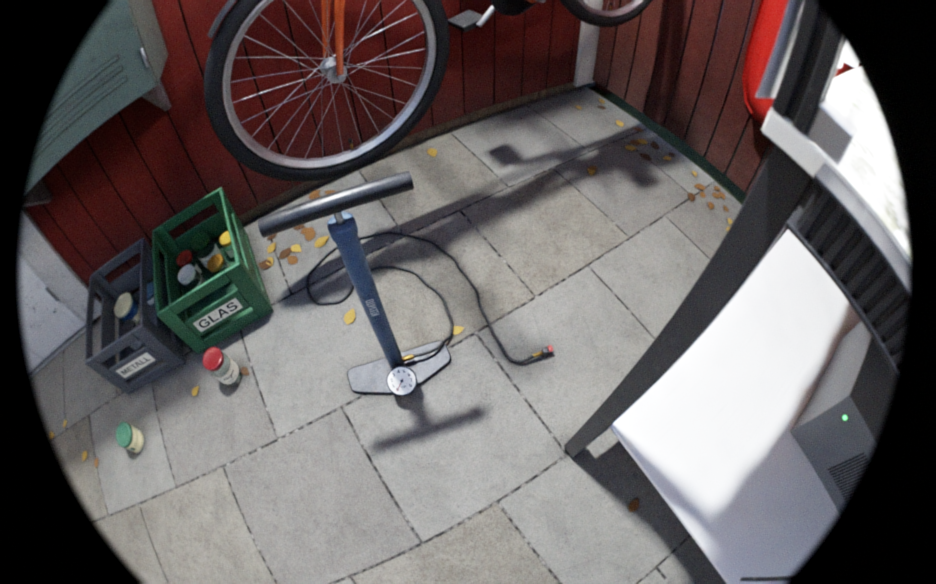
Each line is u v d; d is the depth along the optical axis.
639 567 0.694
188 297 0.896
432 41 0.887
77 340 1.056
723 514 0.563
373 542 0.769
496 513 0.812
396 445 0.915
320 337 1.088
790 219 0.185
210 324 1.005
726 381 0.732
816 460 0.556
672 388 0.738
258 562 0.708
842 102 0.221
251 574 0.683
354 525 0.793
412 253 1.248
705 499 0.591
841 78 0.275
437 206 1.360
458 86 1.458
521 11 1.001
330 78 0.800
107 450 0.820
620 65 1.575
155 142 0.910
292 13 0.911
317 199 0.544
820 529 0.467
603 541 0.749
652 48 1.365
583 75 1.730
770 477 0.585
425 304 1.143
